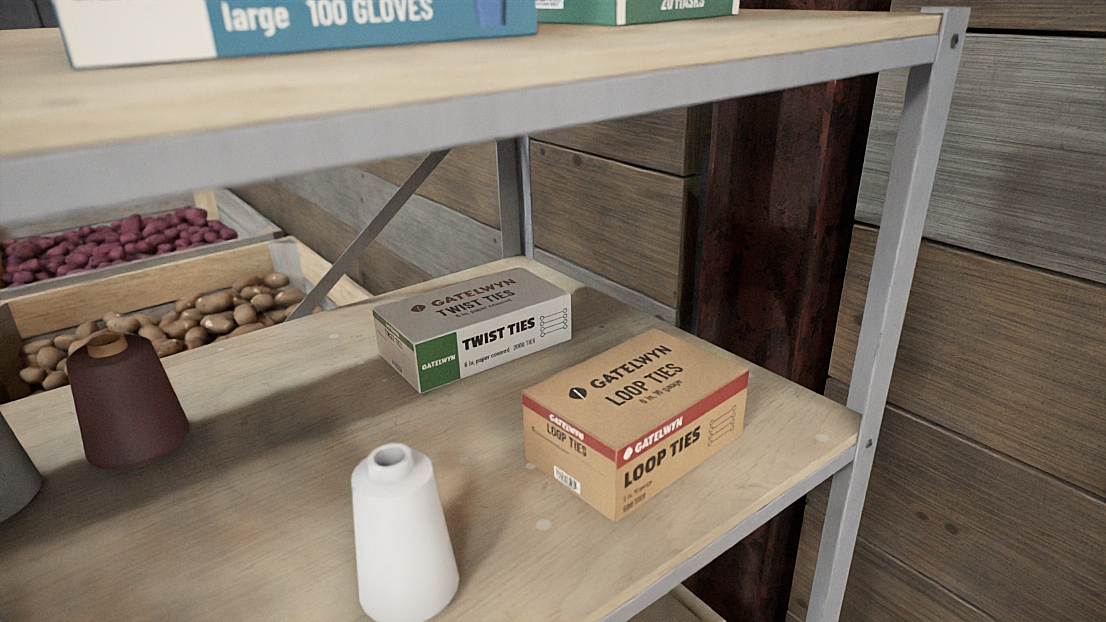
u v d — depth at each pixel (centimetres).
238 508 57.6
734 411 62.6
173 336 236.6
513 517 55.9
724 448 63.3
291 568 51.6
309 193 277.7
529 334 79.0
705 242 115.8
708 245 115.6
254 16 33.2
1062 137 72.3
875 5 89.8
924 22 48.3
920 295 89.3
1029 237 77.4
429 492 44.5
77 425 69.2
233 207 345.7
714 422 60.8
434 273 205.1
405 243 215.8
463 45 36.6
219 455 64.2
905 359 93.5
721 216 115.2
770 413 68.1
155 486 60.4
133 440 60.6
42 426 69.2
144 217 352.1
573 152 137.4
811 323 107.3
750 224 119.2
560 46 34.7
